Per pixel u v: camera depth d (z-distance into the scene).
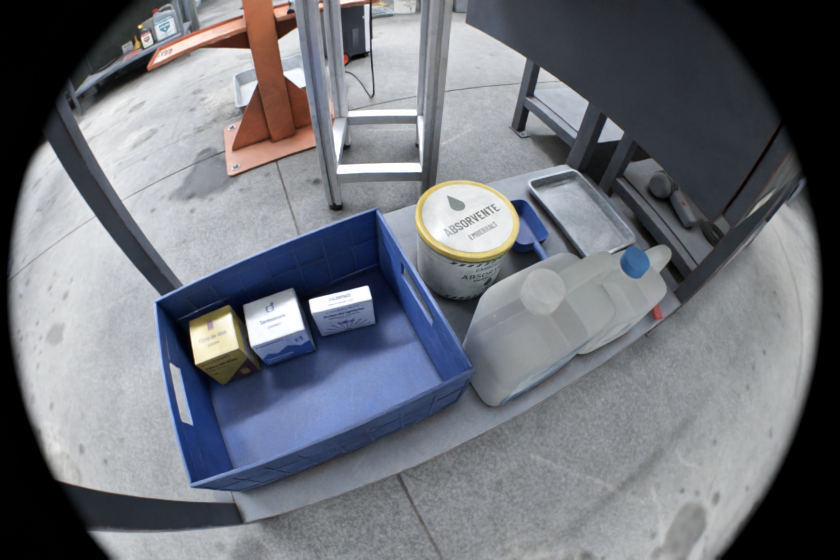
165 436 0.668
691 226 0.820
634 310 0.501
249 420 0.547
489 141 1.229
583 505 0.632
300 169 1.123
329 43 0.823
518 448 0.707
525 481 0.669
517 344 0.409
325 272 0.644
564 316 0.403
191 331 0.513
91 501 0.171
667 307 0.694
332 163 0.877
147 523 0.235
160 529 0.251
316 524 0.609
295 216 1.014
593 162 1.215
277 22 0.840
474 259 0.558
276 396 0.573
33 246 0.959
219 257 0.935
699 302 0.910
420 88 0.980
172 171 1.143
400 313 0.663
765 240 1.108
